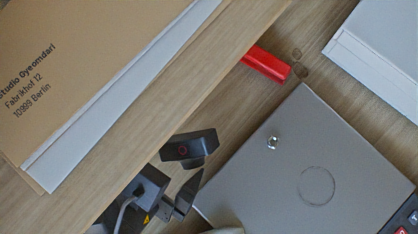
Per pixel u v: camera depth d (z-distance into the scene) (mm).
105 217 562
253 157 802
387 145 849
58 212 363
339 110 860
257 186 794
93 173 368
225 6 388
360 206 788
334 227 783
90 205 364
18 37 377
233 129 855
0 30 378
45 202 364
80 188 366
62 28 378
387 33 719
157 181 595
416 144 850
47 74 372
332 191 792
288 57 876
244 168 799
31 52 375
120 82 376
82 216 362
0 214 363
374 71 777
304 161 800
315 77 870
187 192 673
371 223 784
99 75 372
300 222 784
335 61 860
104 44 376
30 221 362
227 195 792
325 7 892
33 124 366
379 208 788
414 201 801
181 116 375
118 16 380
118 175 367
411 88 734
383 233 793
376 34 719
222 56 383
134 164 369
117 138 372
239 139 852
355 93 865
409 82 721
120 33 378
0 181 367
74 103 369
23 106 368
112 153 370
